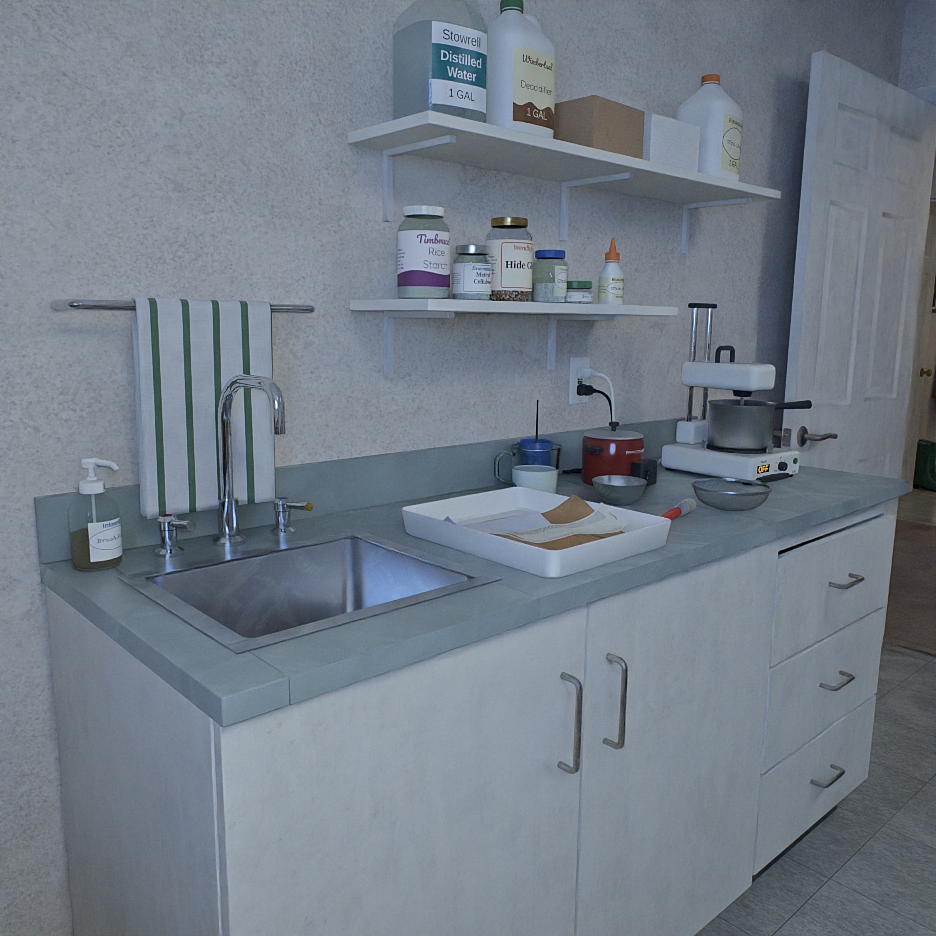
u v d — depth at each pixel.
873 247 2.730
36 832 1.307
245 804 0.863
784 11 2.447
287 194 1.447
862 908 1.816
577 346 2.025
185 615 1.016
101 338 1.271
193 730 0.878
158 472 1.276
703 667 1.468
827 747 1.903
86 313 1.251
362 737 0.958
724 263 2.416
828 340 2.608
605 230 2.036
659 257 2.200
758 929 1.749
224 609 1.256
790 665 1.709
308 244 1.489
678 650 1.403
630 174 1.767
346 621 1.003
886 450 3.042
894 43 2.966
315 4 1.434
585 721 1.250
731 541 1.433
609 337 2.104
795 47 2.516
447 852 1.082
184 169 1.321
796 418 2.528
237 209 1.390
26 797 1.289
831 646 1.839
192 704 0.872
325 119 1.477
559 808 1.236
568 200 1.910
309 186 1.474
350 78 1.500
